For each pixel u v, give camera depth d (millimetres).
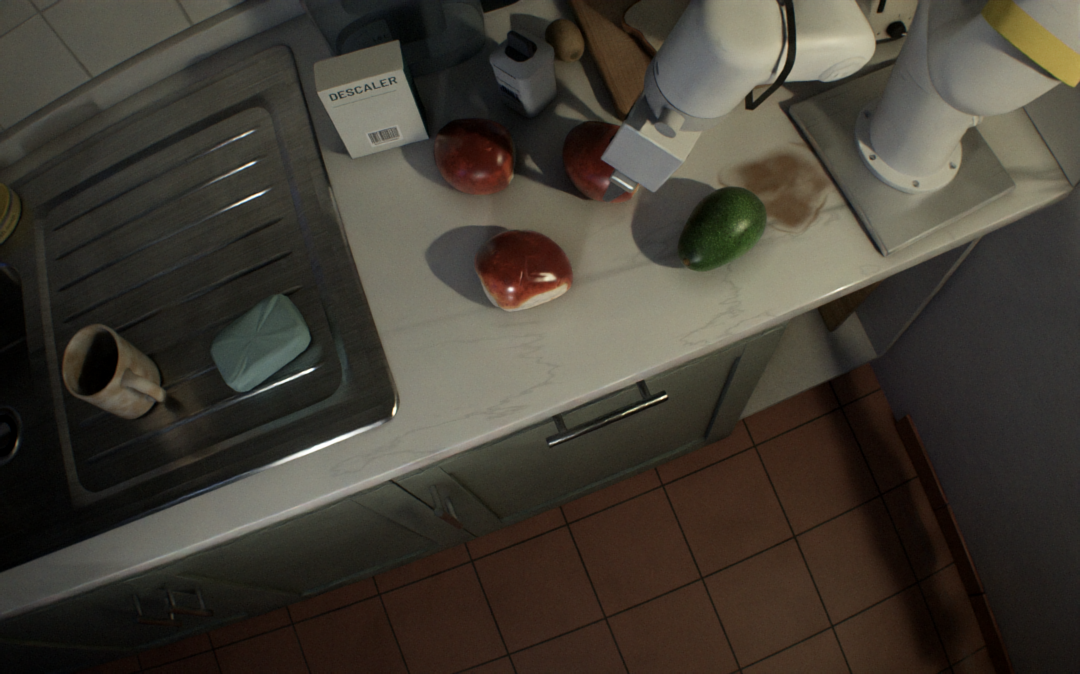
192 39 977
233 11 978
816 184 895
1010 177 868
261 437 851
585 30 956
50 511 841
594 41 950
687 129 683
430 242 906
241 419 865
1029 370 1128
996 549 1409
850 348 1628
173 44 972
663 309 864
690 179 907
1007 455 1274
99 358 856
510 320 872
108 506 838
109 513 836
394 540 1370
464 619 1657
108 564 820
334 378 871
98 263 941
